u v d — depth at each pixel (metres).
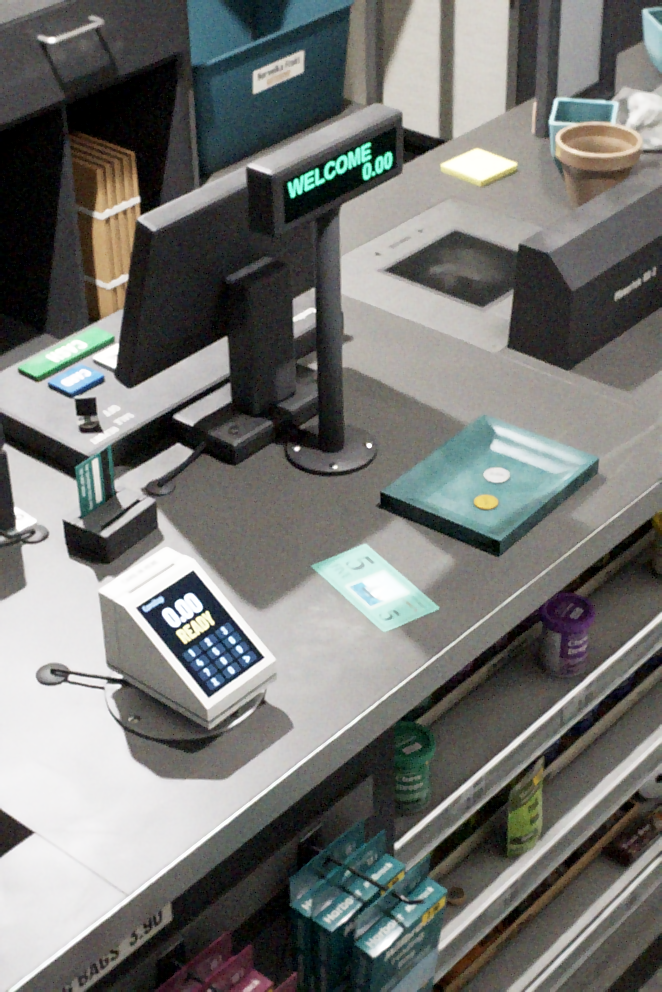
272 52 4.007
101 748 1.665
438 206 2.564
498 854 2.177
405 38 4.796
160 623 1.658
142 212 4.030
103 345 2.191
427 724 2.042
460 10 4.637
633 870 2.439
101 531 1.882
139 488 2.006
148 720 1.687
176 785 1.623
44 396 2.102
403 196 2.592
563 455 2.017
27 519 1.957
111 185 3.804
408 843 1.904
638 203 2.241
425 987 1.776
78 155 3.809
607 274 2.180
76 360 2.165
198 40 4.277
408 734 1.924
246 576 1.872
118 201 3.831
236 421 2.061
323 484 2.005
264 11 4.338
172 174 3.907
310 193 1.830
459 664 1.803
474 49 4.662
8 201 3.814
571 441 2.066
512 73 4.415
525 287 2.177
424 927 1.700
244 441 2.033
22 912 1.504
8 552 1.914
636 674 2.436
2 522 1.923
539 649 2.155
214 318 2.034
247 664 1.675
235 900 1.660
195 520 1.954
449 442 2.032
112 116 3.954
